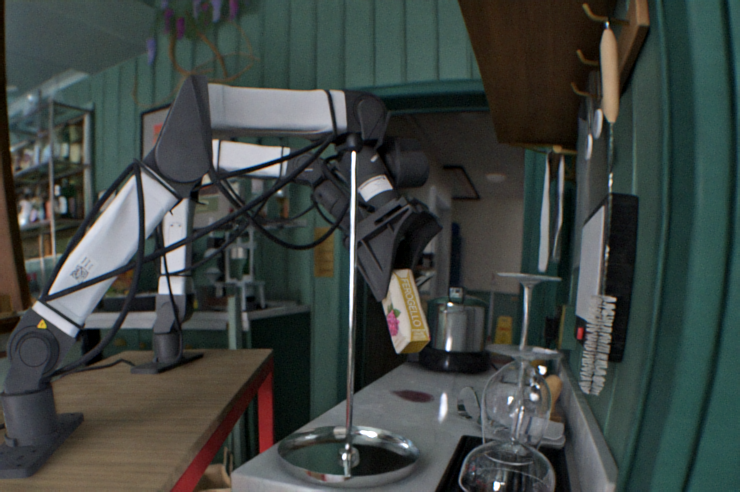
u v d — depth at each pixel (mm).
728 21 132
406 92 2028
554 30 454
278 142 2414
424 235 581
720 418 202
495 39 511
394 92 2051
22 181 3051
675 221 211
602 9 376
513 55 551
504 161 4556
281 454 567
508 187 5830
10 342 431
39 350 442
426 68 1959
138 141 2781
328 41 2091
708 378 203
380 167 554
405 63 1992
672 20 166
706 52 146
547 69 575
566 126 816
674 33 168
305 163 476
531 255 2085
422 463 554
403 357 4216
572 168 952
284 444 583
